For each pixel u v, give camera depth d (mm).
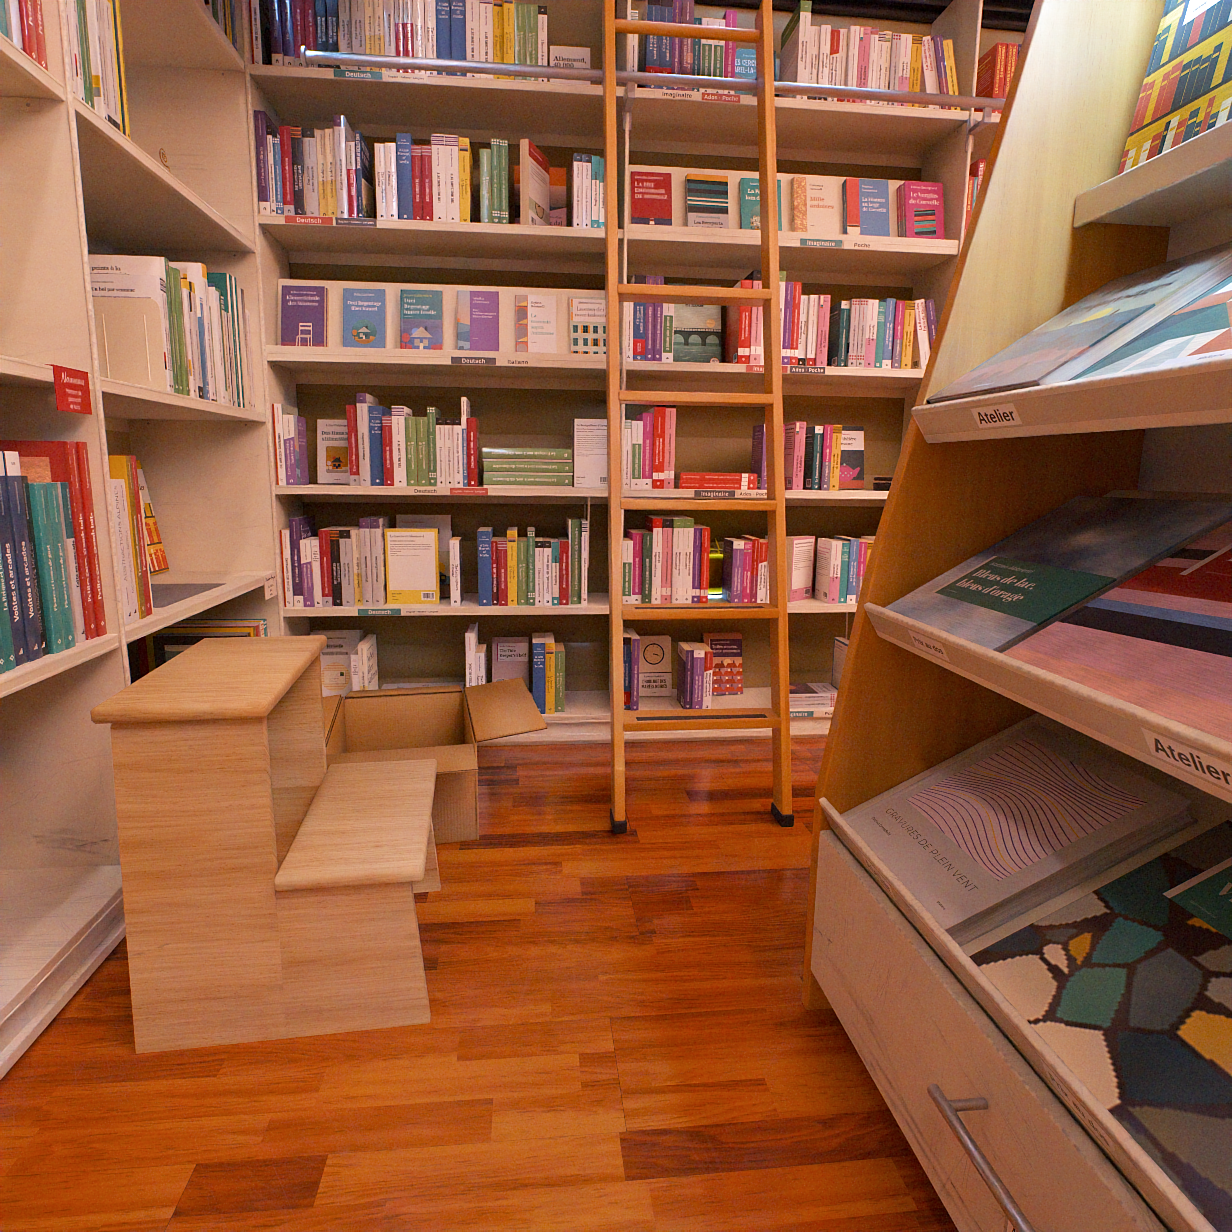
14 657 994
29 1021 1012
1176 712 545
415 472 2000
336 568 2035
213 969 999
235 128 1794
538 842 1596
